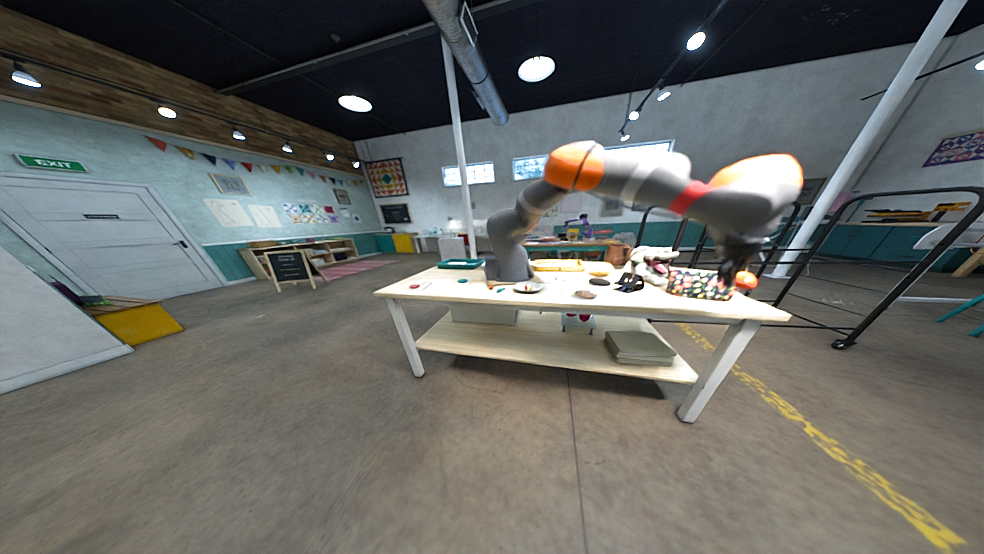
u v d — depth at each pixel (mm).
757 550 572
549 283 983
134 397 1217
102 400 1205
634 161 465
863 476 717
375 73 3236
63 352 1456
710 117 3958
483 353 1120
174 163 3078
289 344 1705
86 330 1525
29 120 2217
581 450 836
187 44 2598
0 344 1286
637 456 807
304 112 4229
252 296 3009
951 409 933
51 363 1422
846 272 2886
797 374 1167
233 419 1045
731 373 1195
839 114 3582
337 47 2738
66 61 2368
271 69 3062
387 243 6588
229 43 2610
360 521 663
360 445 893
